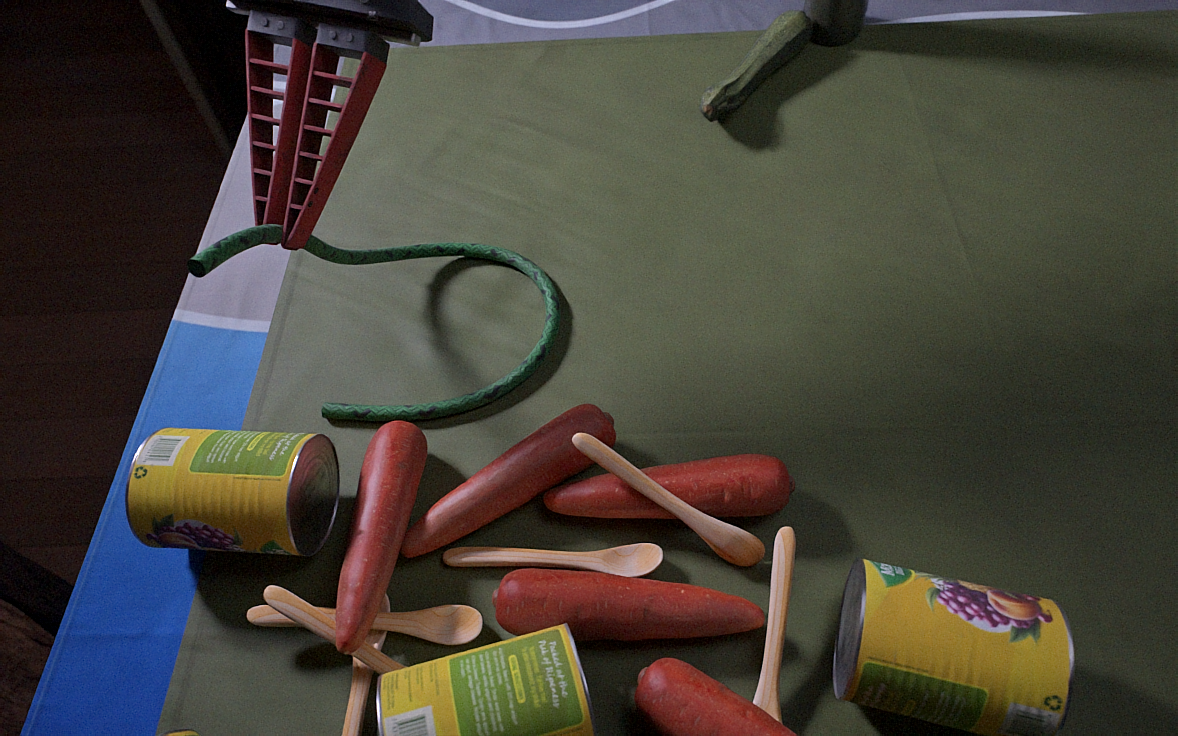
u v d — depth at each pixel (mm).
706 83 797
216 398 621
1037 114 745
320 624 480
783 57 779
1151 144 715
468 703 410
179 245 1923
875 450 564
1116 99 751
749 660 490
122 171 2083
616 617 478
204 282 688
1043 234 665
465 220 711
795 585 514
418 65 839
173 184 2044
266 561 544
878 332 620
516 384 604
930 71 788
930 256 658
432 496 564
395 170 752
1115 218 670
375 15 474
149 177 2064
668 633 482
